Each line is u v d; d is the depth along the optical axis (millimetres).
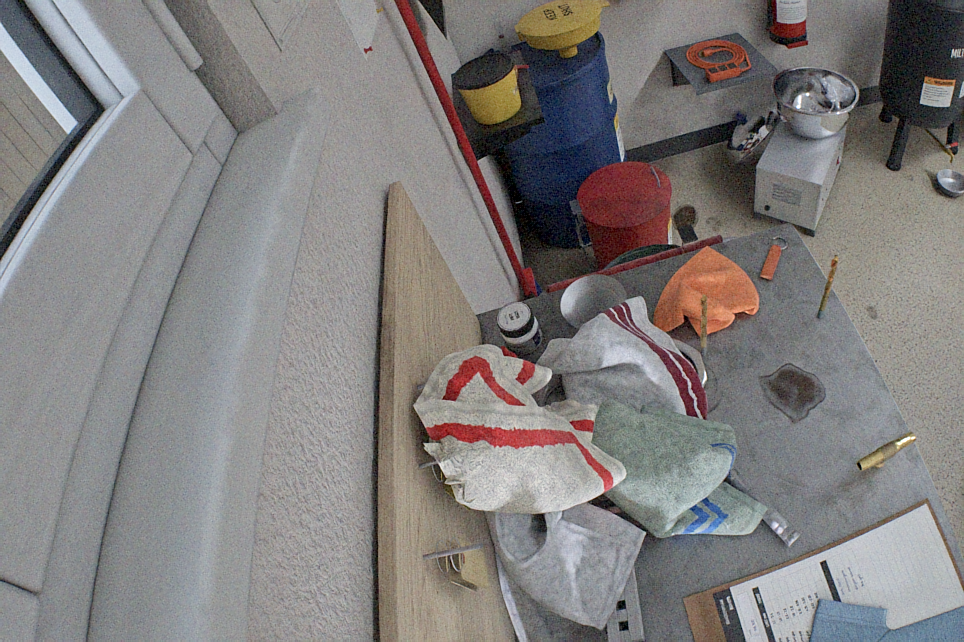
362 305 482
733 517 536
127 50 260
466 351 507
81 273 207
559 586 509
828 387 605
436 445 435
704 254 789
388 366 460
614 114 1763
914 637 395
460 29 1758
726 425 606
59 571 168
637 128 2144
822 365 624
